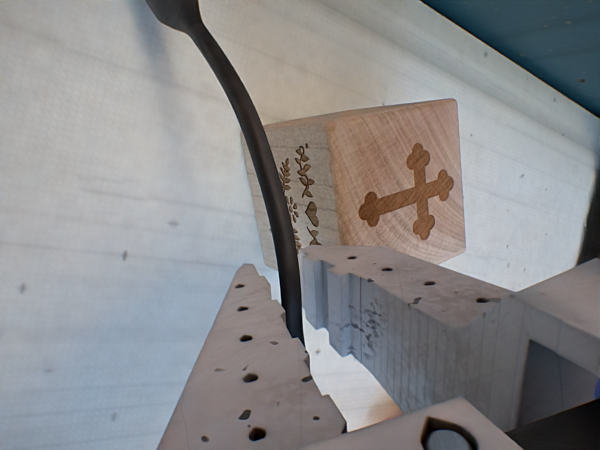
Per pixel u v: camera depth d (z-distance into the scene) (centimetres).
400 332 7.4
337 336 9.0
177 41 13.4
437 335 6.4
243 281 8.7
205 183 14.5
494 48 22.6
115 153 12.9
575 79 24.4
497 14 19.3
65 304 12.7
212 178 14.7
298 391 5.3
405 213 12.6
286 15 15.3
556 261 28.1
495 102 22.5
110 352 13.6
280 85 15.6
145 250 13.8
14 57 11.3
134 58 12.8
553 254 27.8
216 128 14.5
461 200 14.0
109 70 12.5
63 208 12.4
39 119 11.8
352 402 19.7
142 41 12.9
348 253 9.6
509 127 23.4
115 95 12.7
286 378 5.5
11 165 11.6
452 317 6.4
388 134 11.9
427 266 8.4
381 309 7.8
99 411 13.6
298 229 13.3
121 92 12.8
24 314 12.2
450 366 6.3
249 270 9.2
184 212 14.3
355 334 8.8
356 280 8.4
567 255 28.8
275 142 13.0
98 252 13.0
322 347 18.3
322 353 18.3
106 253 13.1
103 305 13.3
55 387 12.9
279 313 7.2
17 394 12.3
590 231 30.1
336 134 10.9
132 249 13.5
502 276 24.9
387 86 18.3
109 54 12.5
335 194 11.3
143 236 13.7
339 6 16.5
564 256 28.6
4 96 11.3
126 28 12.6
